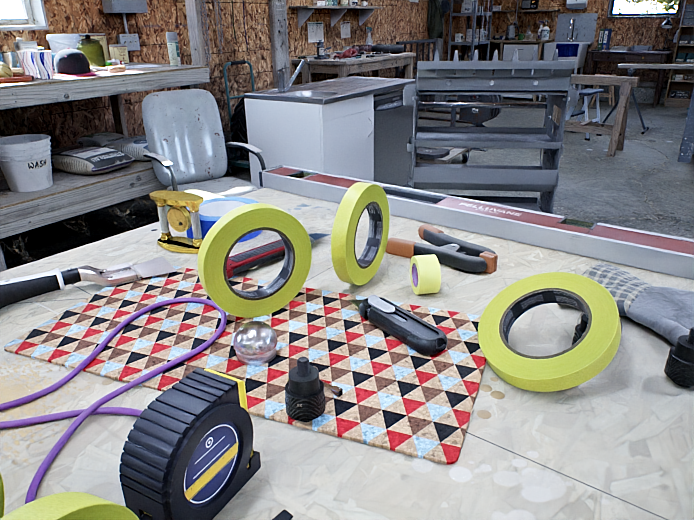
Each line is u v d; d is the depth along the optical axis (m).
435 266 0.647
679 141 5.990
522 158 5.378
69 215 2.973
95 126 4.103
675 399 0.482
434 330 0.553
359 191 0.643
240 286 0.689
